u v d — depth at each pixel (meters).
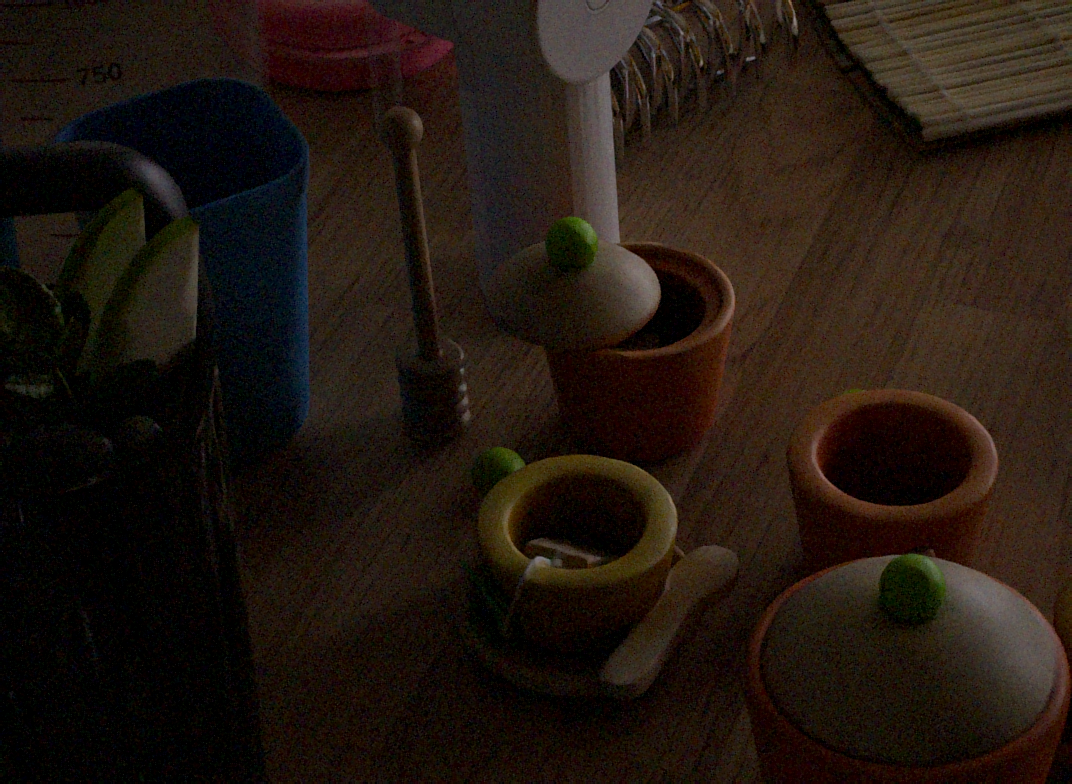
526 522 0.670
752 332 0.778
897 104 0.859
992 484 0.659
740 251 0.812
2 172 0.592
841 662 0.552
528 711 0.657
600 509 0.675
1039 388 0.749
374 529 0.716
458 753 0.646
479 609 0.672
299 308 0.715
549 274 0.707
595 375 0.706
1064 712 0.558
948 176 0.839
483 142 0.754
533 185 0.756
